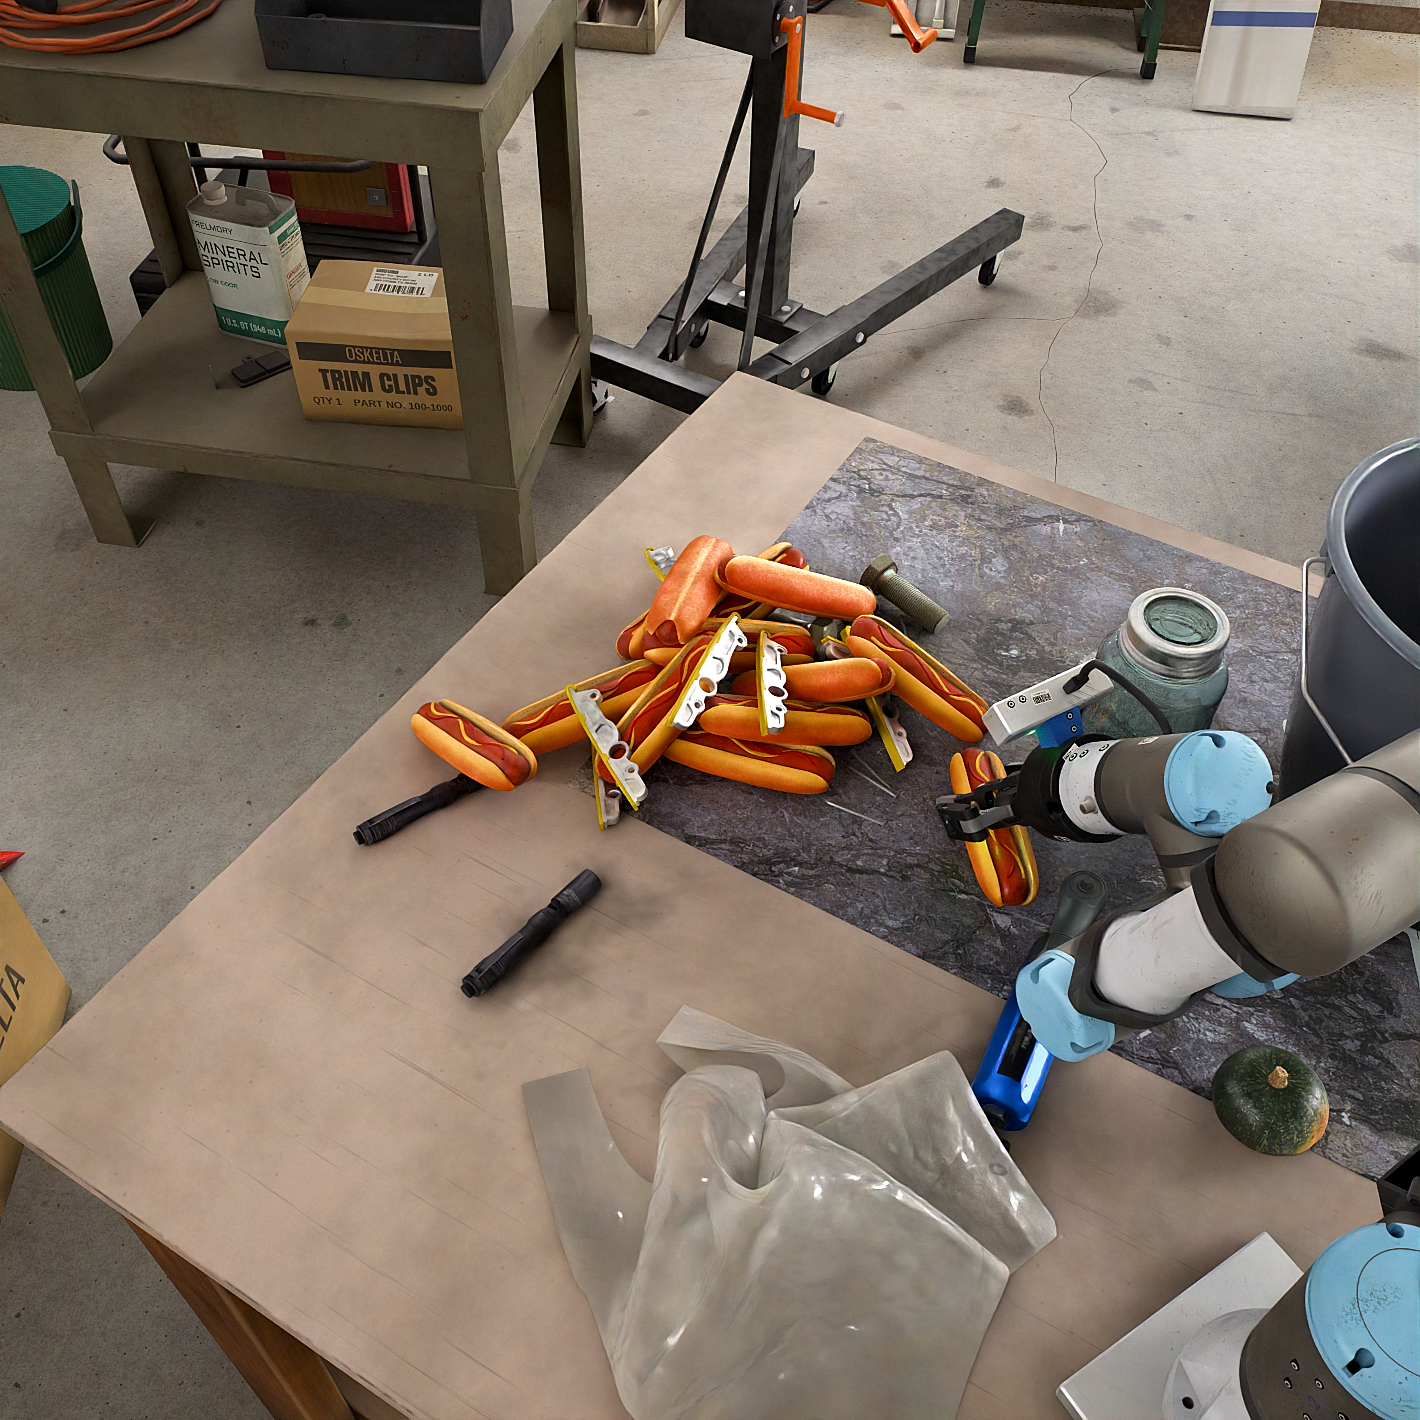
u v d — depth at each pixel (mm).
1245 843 608
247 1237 856
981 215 3381
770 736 1073
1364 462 964
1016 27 4174
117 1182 878
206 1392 1533
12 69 1833
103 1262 1627
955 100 3819
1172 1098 932
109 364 2432
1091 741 931
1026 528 1334
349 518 2555
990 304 3104
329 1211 868
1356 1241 645
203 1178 881
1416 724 875
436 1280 840
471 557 2488
